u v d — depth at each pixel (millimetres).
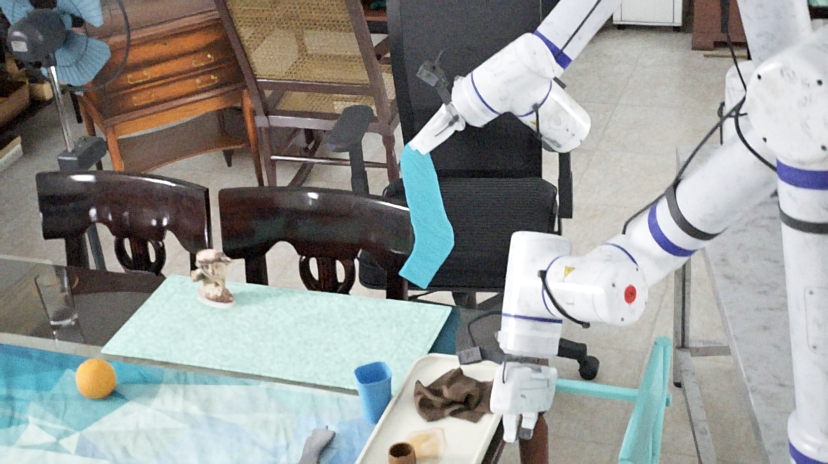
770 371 2325
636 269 1893
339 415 2297
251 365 2455
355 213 2704
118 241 2947
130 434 2304
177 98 4319
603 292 1860
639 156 4726
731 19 5443
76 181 2915
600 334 3743
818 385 1597
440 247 2640
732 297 2547
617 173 4623
